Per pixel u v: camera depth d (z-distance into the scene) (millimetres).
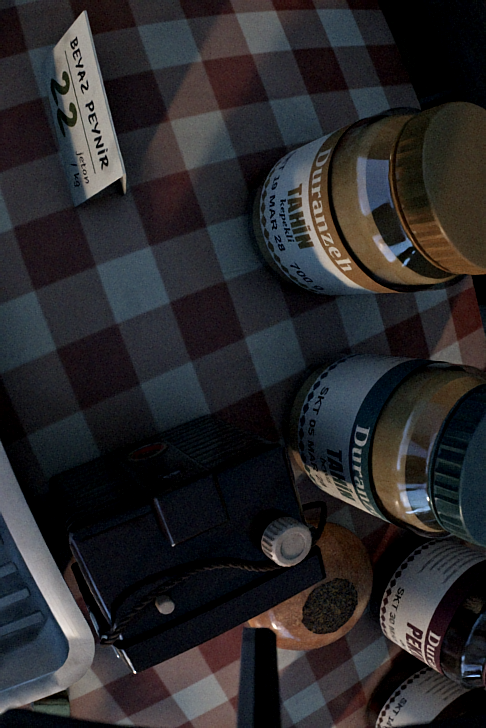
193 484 200
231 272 294
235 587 221
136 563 200
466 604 291
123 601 199
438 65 968
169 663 301
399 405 240
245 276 298
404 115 211
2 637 248
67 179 249
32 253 246
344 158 215
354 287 255
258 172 295
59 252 252
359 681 376
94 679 280
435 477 214
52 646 239
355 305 333
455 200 184
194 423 281
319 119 309
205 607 215
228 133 284
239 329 300
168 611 202
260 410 311
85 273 259
